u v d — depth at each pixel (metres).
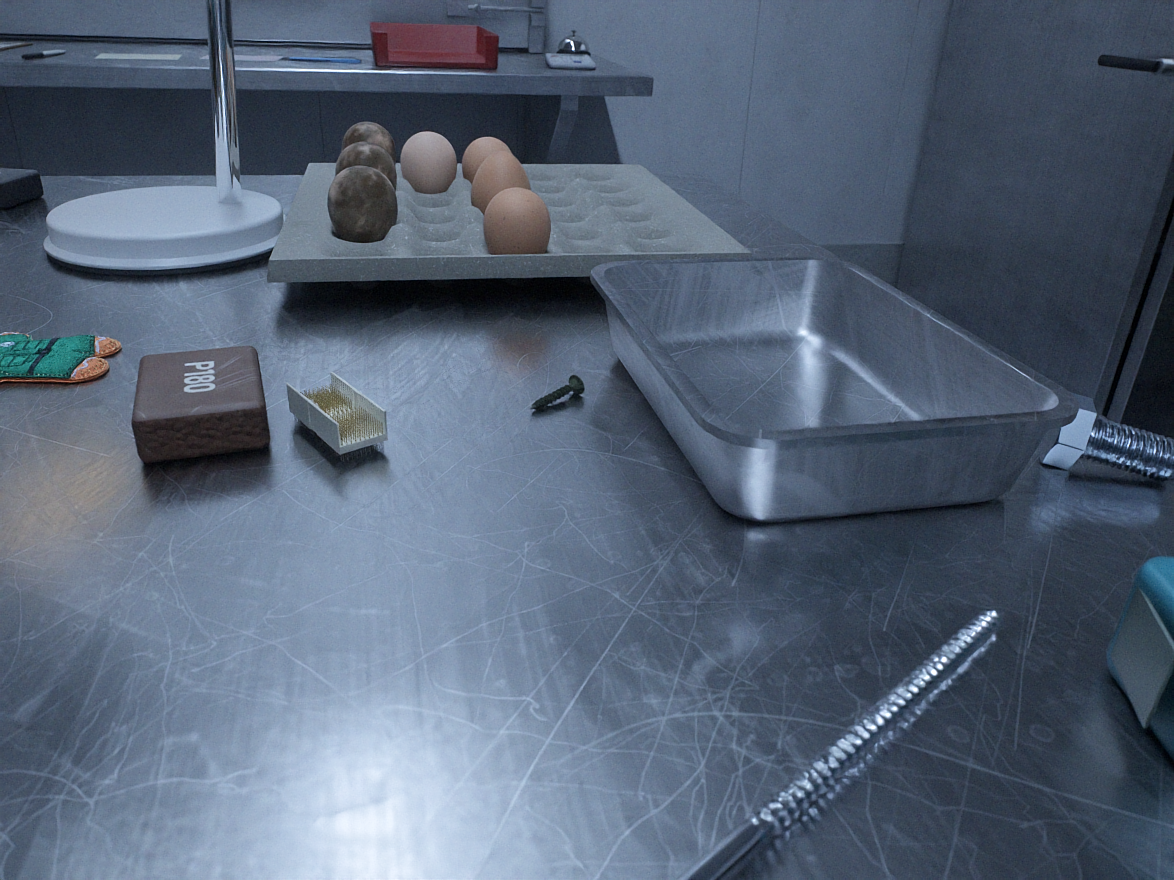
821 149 2.614
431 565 0.307
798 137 2.581
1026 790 0.231
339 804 0.218
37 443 0.371
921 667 0.259
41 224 0.668
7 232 0.645
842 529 0.338
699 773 0.231
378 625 0.278
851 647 0.278
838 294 0.500
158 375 0.383
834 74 2.523
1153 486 0.378
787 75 2.493
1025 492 0.369
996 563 0.322
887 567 0.317
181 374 0.385
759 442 0.304
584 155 2.462
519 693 0.254
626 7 2.317
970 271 2.422
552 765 0.231
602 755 0.235
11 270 0.569
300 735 0.237
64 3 2.007
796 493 0.327
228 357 0.404
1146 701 0.243
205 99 2.188
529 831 0.213
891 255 2.817
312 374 0.445
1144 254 1.885
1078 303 2.057
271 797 0.219
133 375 0.435
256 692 0.250
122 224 0.577
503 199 0.551
